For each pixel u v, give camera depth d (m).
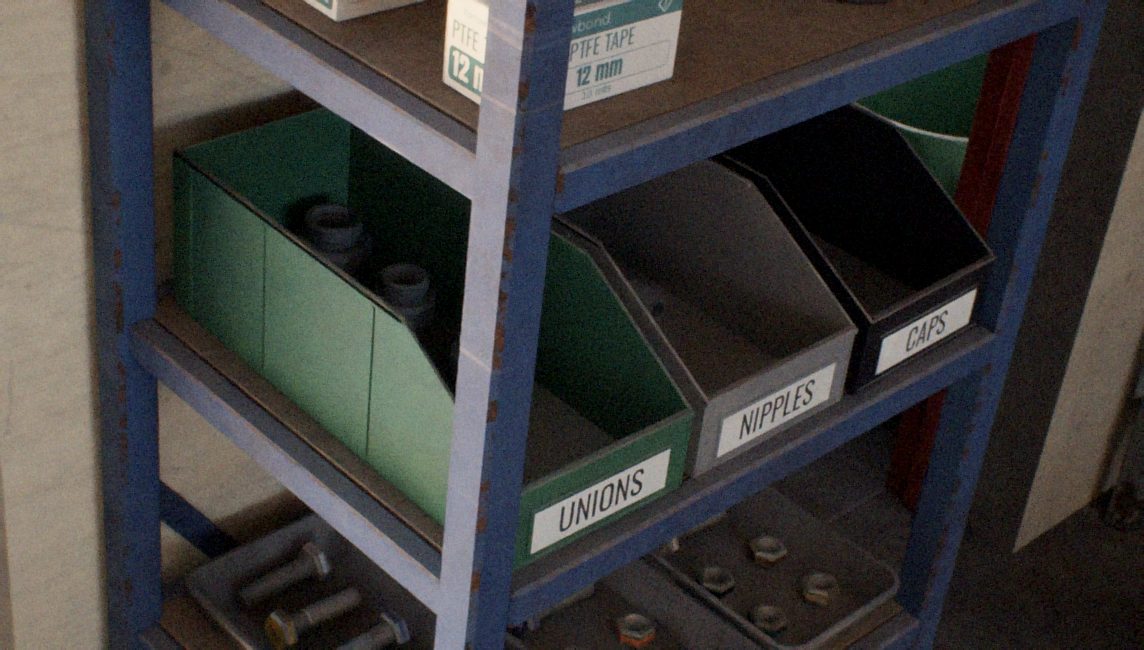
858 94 1.187
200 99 1.403
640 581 1.624
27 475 1.454
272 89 1.448
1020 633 2.822
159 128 1.388
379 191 1.445
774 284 1.402
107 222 1.343
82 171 1.357
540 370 1.360
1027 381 2.852
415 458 1.224
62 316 1.406
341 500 1.242
